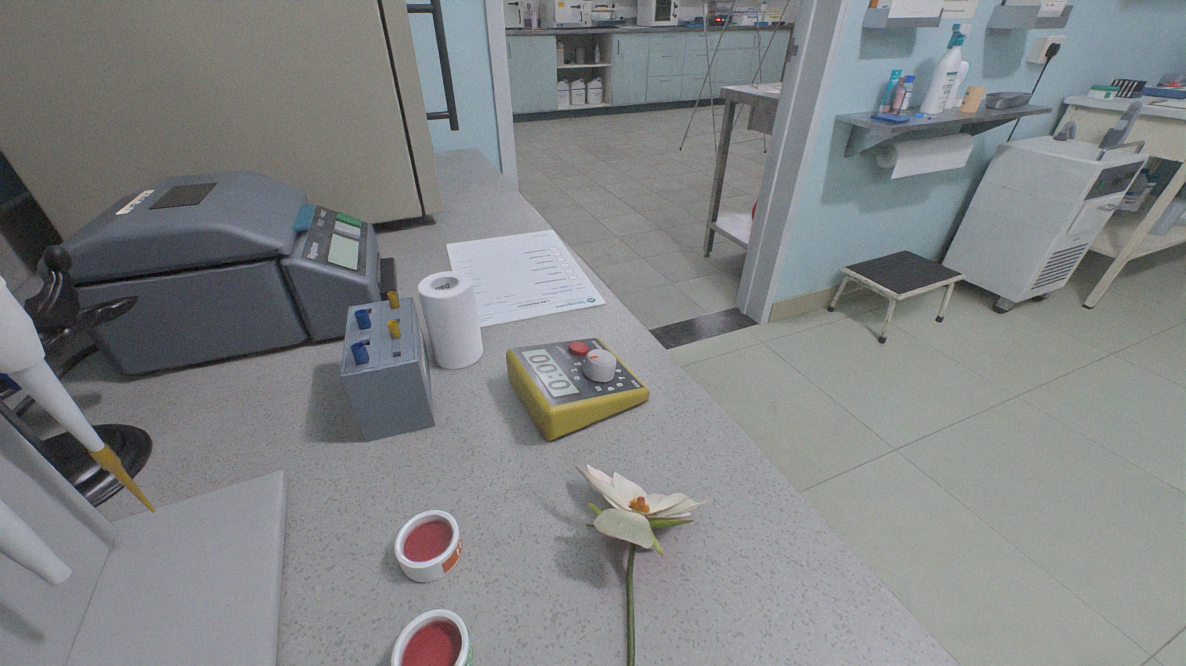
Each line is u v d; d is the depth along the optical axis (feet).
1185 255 8.306
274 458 1.086
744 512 0.970
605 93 18.805
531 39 16.218
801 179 5.396
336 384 1.298
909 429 4.917
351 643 0.772
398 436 1.141
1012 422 4.998
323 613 0.810
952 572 3.680
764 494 1.005
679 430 1.156
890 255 6.654
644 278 7.631
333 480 1.036
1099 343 6.160
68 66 1.475
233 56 1.614
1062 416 5.070
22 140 1.519
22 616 0.658
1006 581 3.622
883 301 7.033
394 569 0.873
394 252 1.988
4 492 0.681
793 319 6.634
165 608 0.776
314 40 1.677
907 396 5.331
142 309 1.213
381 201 2.048
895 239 6.776
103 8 1.441
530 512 0.970
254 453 1.098
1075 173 5.603
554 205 10.405
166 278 1.195
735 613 0.809
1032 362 5.836
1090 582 3.617
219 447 1.113
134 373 1.293
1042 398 5.302
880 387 5.457
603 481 0.903
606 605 0.820
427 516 0.909
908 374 5.648
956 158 5.694
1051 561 3.754
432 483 1.029
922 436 4.837
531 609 0.815
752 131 16.426
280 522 0.911
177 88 1.601
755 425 4.967
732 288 7.359
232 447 1.113
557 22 16.425
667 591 0.839
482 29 3.410
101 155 1.613
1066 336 6.290
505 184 2.737
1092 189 5.598
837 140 5.337
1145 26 6.489
